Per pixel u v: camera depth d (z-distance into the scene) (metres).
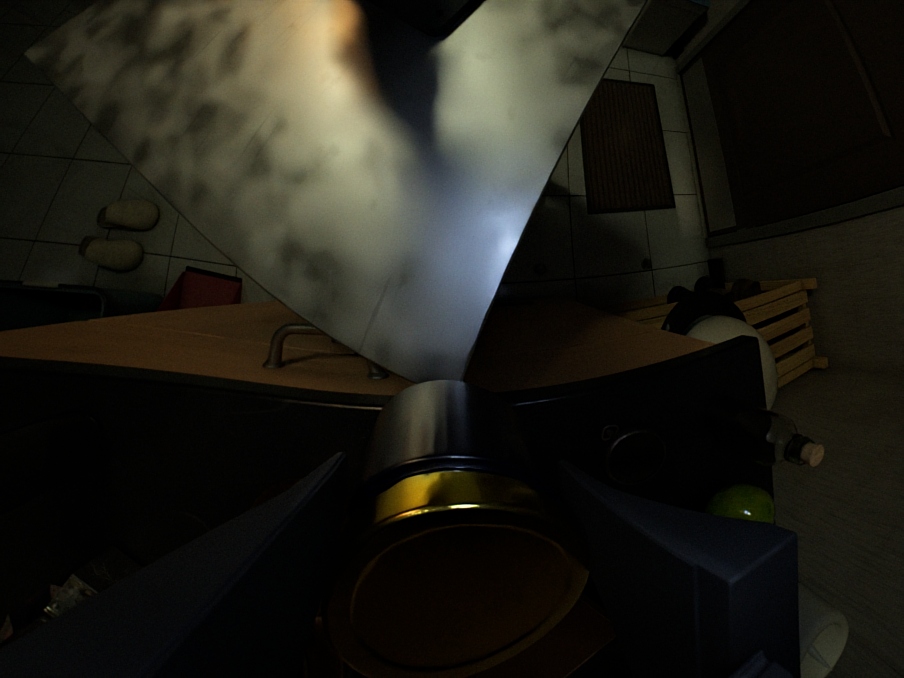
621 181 1.234
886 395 0.473
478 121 0.181
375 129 0.147
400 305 0.123
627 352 0.295
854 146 0.770
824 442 0.393
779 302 0.753
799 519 0.227
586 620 0.073
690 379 0.210
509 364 0.258
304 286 0.098
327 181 0.124
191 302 0.316
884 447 0.315
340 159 0.131
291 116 0.120
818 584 0.122
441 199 0.155
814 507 0.242
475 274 0.149
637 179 1.270
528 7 0.231
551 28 0.233
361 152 0.139
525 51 0.215
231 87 0.098
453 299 0.138
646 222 1.221
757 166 1.098
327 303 0.102
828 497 0.253
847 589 0.106
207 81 0.087
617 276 1.084
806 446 0.131
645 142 1.356
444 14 0.184
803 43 0.937
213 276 0.389
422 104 0.167
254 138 0.103
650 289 1.119
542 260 0.987
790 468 0.348
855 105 0.773
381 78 0.158
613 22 0.266
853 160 0.770
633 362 0.261
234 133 0.095
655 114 1.439
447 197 0.157
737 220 1.166
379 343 0.109
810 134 0.906
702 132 1.406
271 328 0.203
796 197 0.935
